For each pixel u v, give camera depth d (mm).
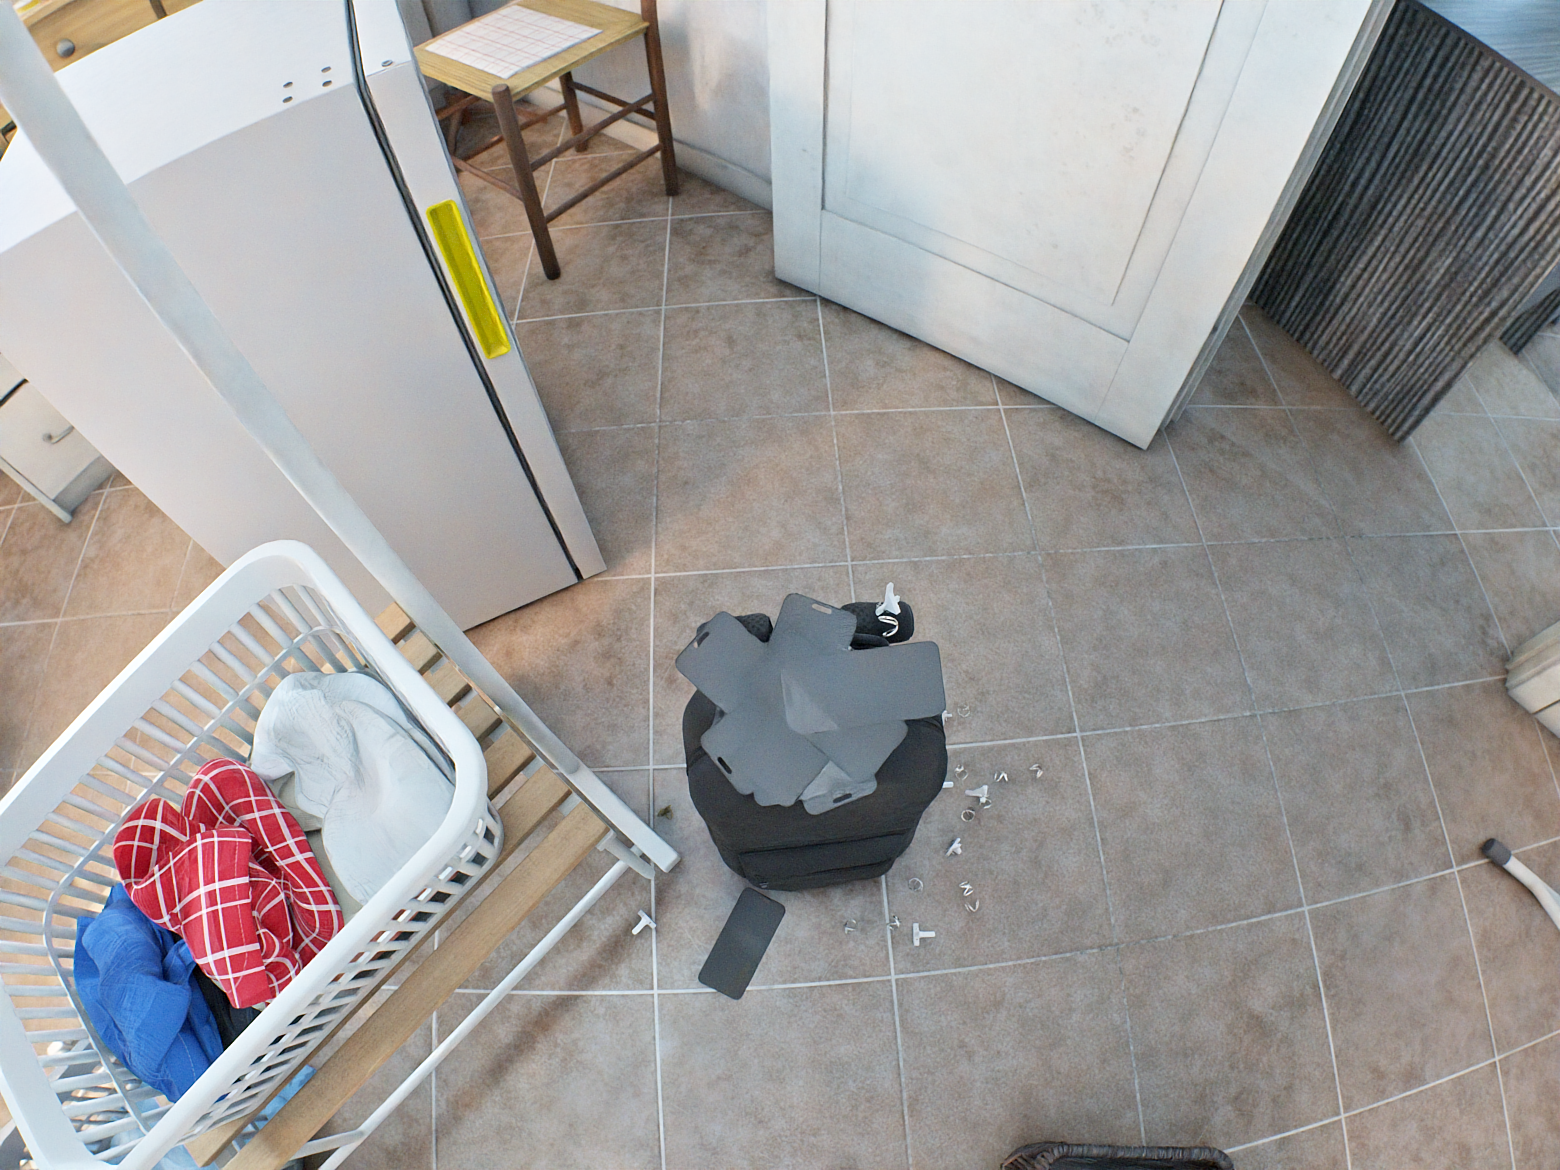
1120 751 1140
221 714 682
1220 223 971
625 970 995
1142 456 1397
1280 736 1147
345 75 511
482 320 780
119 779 1085
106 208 261
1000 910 1035
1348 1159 844
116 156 486
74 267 485
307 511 849
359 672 793
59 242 462
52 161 231
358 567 971
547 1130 891
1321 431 1443
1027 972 995
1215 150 892
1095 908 1034
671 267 1624
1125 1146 746
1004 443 1404
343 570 961
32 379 531
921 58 1026
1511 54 874
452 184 626
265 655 698
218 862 570
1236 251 989
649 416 1427
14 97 202
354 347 711
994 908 1037
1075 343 1300
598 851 1070
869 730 696
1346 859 1051
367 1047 644
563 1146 882
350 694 723
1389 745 1135
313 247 603
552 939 971
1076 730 1156
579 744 1142
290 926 593
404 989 673
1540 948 960
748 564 1284
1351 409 1476
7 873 536
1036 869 1061
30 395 1126
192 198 505
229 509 782
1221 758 1132
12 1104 405
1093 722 1162
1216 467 1390
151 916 543
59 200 462
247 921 554
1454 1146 833
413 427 835
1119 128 950
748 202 1735
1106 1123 896
